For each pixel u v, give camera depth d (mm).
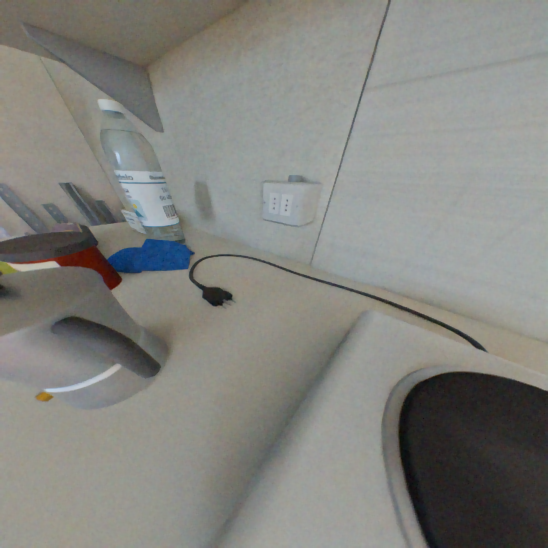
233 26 236
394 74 179
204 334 219
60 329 86
